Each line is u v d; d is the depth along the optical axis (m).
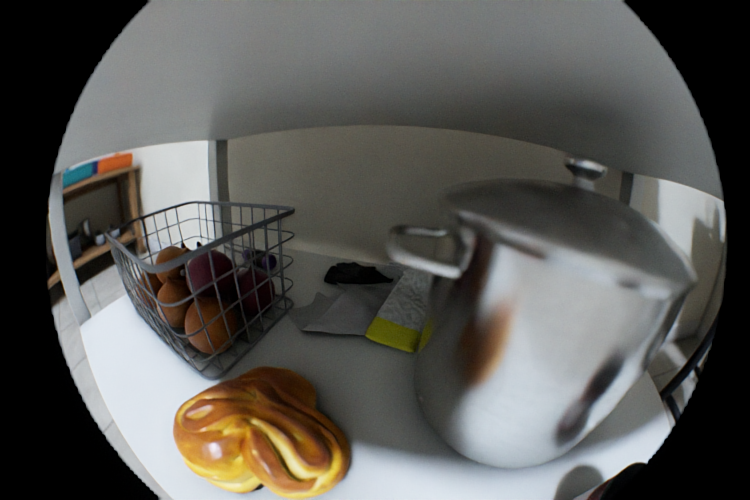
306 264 0.485
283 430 0.125
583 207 0.090
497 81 0.123
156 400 0.125
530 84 0.110
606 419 0.126
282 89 0.165
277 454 0.112
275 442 0.118
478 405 0.120
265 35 0.070
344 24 0.071
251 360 0.230
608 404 0.072
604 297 0.066
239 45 0.072
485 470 0.123
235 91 0.145
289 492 0.084
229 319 0.227
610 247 0.064
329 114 0.304
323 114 0.303
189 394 0.156
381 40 0.089
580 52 0.051
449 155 0.454
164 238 0.849
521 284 0.094
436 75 0.134
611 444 0.091
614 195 0.367
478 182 0.163
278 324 0.300
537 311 0.088
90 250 0.526
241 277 0.283
